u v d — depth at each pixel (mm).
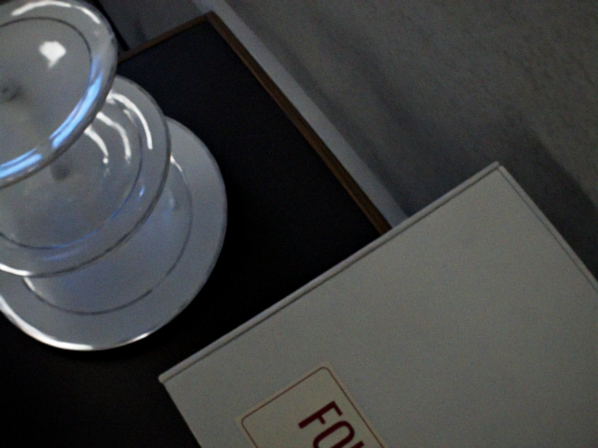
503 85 316
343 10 434
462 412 230
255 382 236
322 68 534
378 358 240
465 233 265
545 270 257
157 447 454
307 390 234
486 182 277
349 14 430
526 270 257
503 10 279
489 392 234
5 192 418
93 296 493
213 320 503
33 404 465
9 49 343
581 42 242
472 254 261
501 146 352
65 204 417
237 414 230
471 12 304
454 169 421
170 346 492
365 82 473
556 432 225
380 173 550
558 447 222
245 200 553
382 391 234
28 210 413
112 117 444
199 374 237
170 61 628
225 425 228
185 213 526
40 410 463
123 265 512
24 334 493
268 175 565
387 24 391
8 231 400
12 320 474
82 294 494
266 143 580
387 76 434
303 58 560
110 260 515
